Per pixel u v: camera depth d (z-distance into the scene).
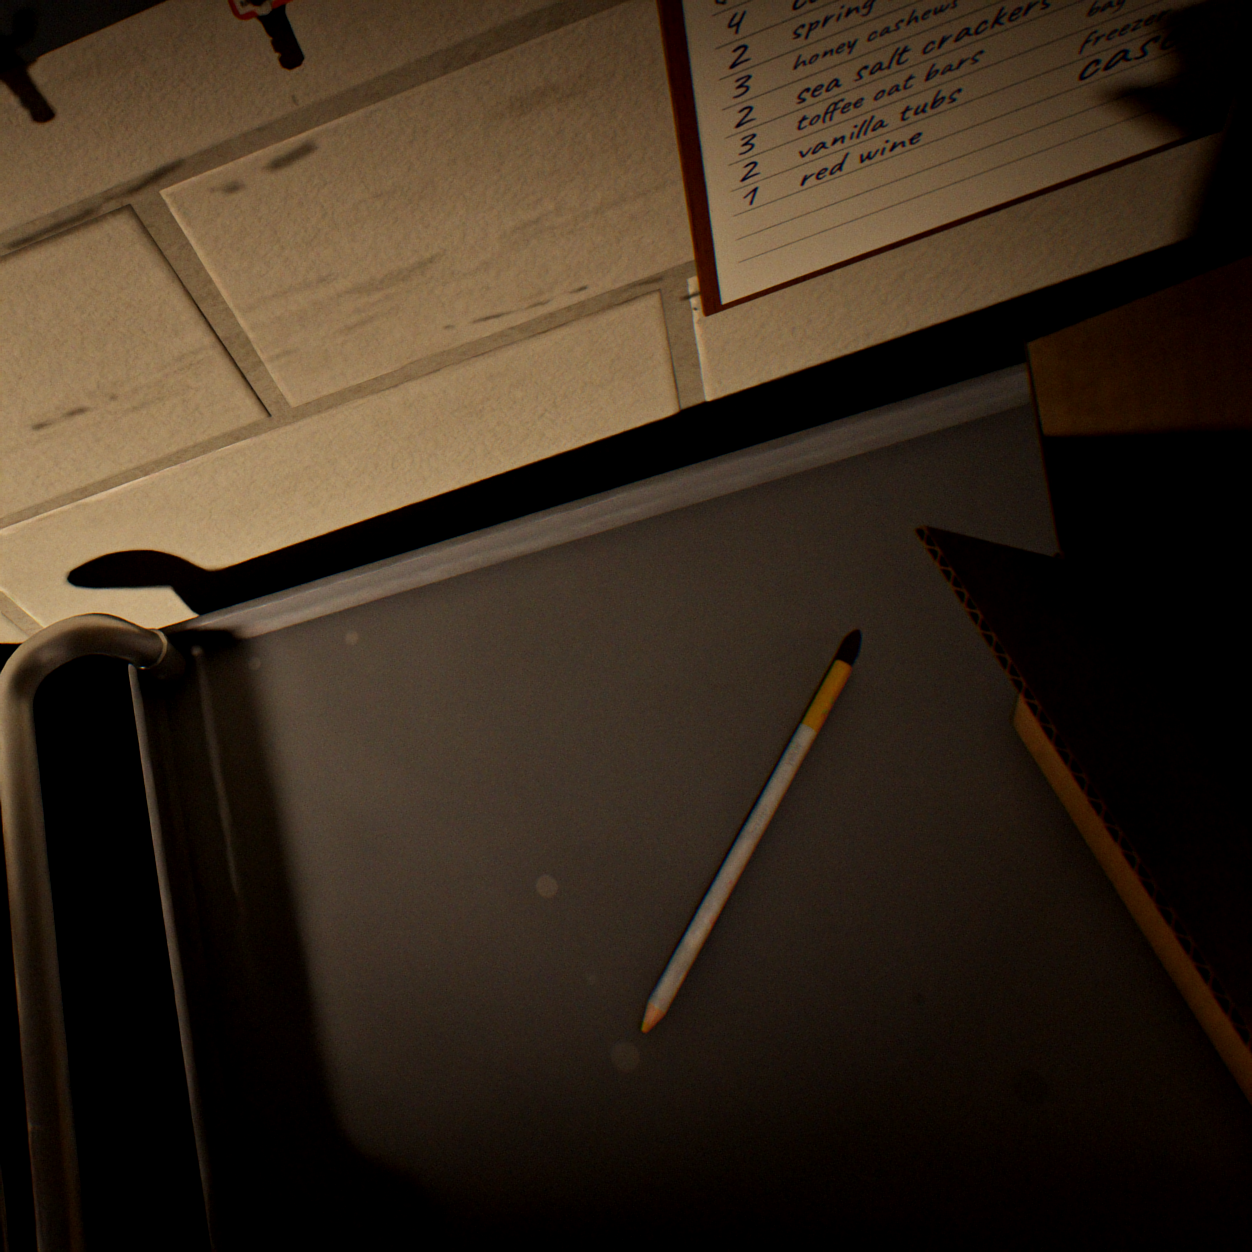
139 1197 1.297
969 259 0.748
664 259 0.703
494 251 0.676
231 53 0.553
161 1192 1.292
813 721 0.704
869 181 0.631
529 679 0.774
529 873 0.725
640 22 0.577
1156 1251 0.569
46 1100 0.670
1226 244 0.778
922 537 0.473
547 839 0.730
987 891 0.650
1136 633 0.611
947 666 0.702
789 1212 0.618
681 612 0.762
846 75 0.575
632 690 0.752
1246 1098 0.579
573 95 0.603
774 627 0.741
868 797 0.686
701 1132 0.644
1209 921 0.406
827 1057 0.641
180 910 0.771
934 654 0.707
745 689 0.731
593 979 0.691
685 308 0.741
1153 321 0.475
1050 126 0.622
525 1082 0.679
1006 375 0.740
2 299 0.642
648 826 0.716
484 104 0.599
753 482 0.782
